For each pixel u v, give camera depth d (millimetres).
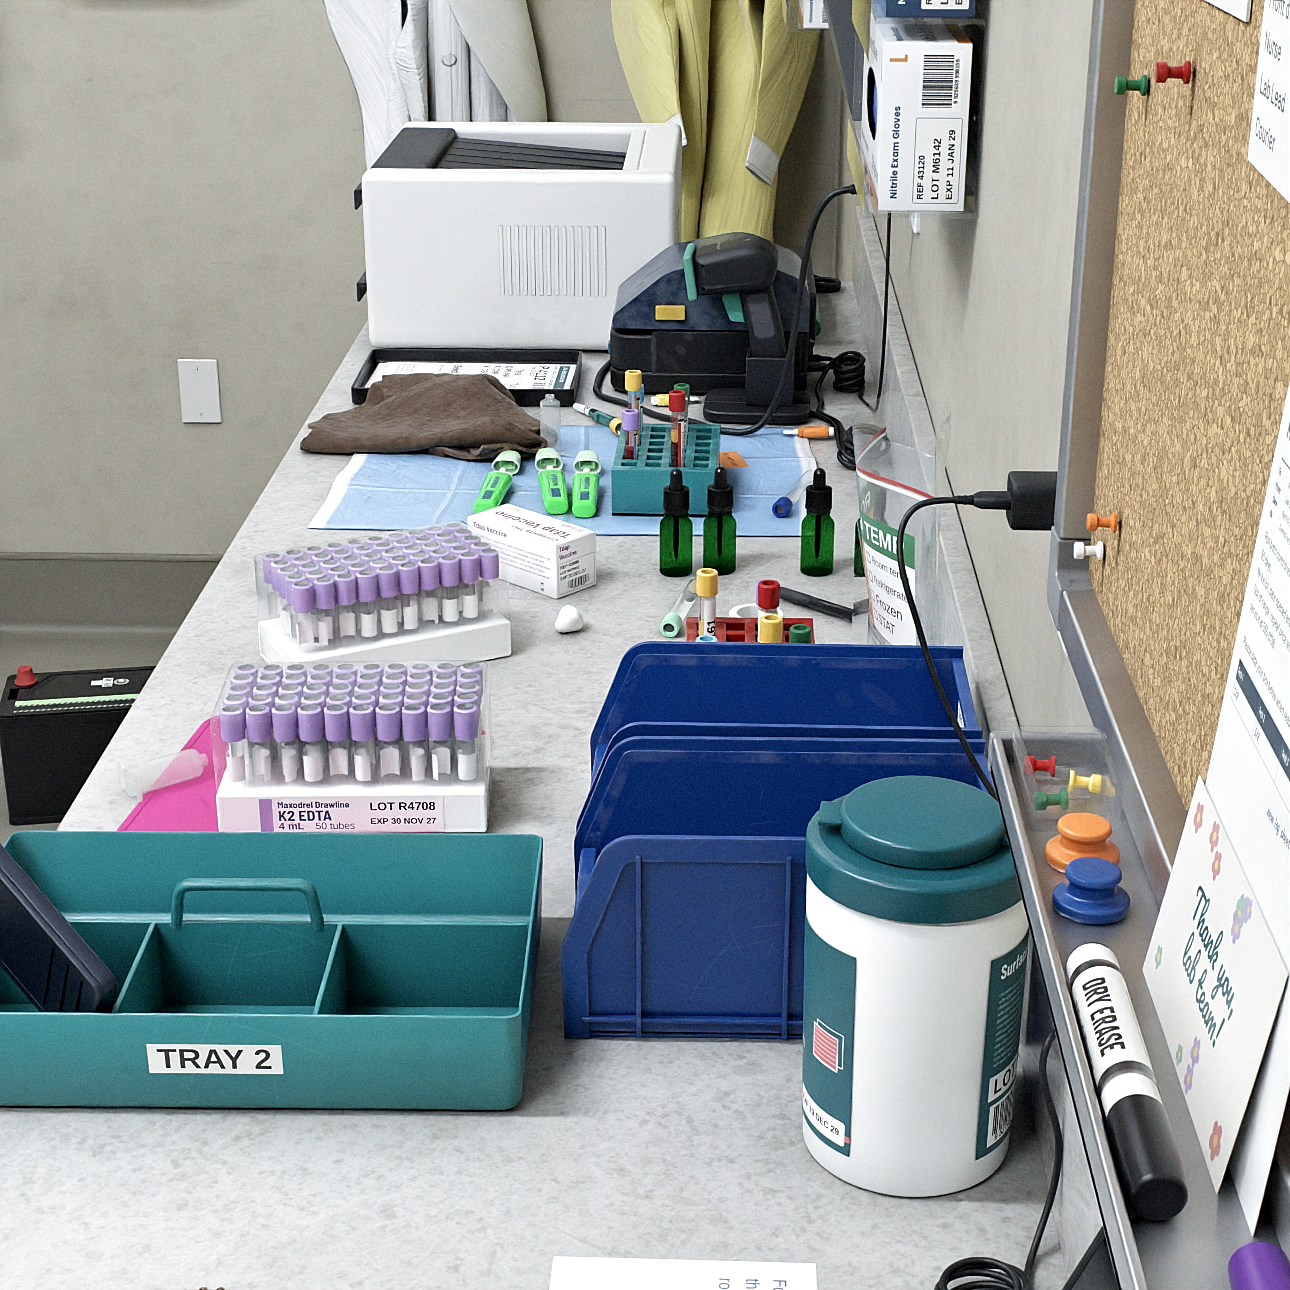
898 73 1614
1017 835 838
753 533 1997
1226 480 771
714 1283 909
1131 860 841
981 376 1617
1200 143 820
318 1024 1143
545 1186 1109
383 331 2566
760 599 1569
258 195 3747
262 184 3739
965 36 1639
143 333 3847
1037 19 1350
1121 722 903
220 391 3883
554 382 2441
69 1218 1085
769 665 1435
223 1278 1043
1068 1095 1045
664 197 2495
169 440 3921
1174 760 852
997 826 1058
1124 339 971
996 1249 1063
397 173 2501
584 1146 1140
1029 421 1361
